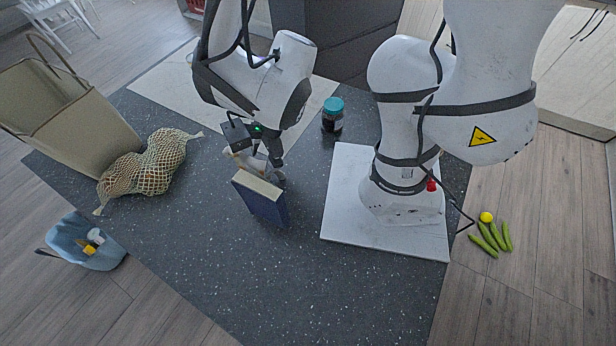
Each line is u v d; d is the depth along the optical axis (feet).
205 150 2.504
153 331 4.159
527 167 5.616
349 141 2.490
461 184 2.173
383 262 1.845
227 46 1.072
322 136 2.541
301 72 1.240
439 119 1.030
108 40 9.514
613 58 4.575
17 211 5.533
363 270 1.820
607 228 4.774
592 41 4.558
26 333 4.197
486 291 4.282
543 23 0.732
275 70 1.164
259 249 1.936
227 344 4.022
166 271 1.872
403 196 1.723
